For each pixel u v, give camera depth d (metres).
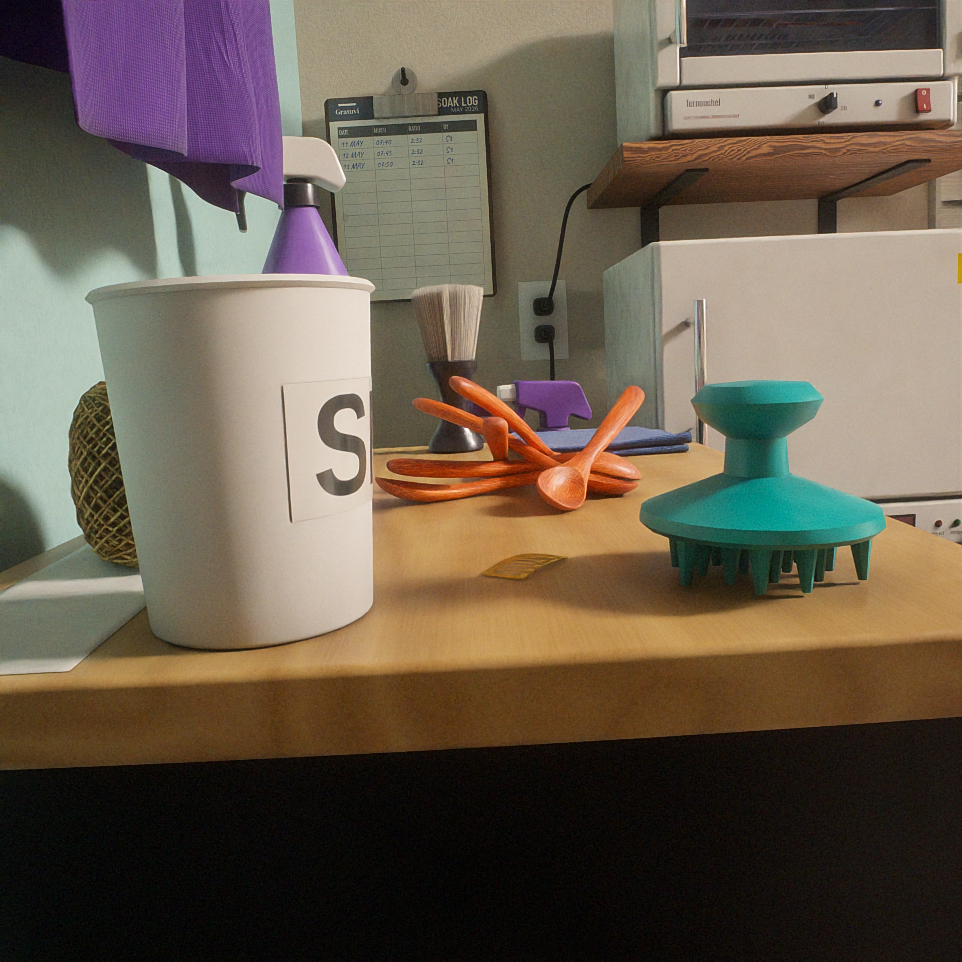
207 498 0.221
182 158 0.409
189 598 0.229
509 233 1.212
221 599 0.227
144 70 0.306
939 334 0.841
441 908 0.241
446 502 0.447
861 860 0.241
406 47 1.173
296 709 0.216
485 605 0.261
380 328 1.230
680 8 0.873
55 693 0.215
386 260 1.194
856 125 0.940
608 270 1.090
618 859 0.240
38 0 0.336
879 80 0.937
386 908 0.241
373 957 0.243
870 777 0.237
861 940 0.245
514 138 1.193
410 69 1.177
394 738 0.217
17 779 0.234
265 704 0.216
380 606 0.266
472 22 1.169
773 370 0.844
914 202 1.212
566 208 1.146
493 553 0.328
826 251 0.827
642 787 0.236
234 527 0.223
